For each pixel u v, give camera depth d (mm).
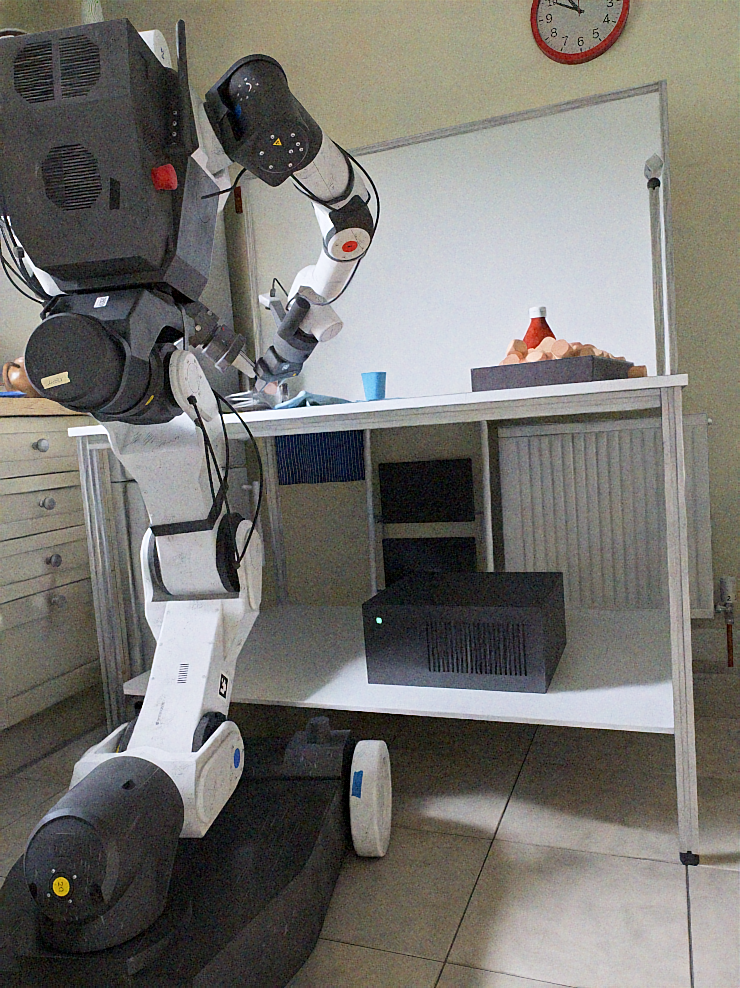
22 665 1808
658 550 2232
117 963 874
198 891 1027
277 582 2452
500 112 2348
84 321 937
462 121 2393
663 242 1973
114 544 2112
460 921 1187
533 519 2353
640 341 2019
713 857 1300
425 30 2403
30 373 947
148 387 1055
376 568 2519
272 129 1049
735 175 2139
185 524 1253
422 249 2203
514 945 1120
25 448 1841
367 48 2476
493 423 2462
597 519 2283
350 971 1092
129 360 979
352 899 1259
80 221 999
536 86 2303
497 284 2137
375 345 2287
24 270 1044
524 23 2295
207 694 1202
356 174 1276
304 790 1295
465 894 1250
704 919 1145
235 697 1615
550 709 1418
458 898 1241
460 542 2390
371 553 2509
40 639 1862
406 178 2197
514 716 1399
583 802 1515
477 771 1682
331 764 1337
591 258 2040
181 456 1202
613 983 1032
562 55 2230
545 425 2306
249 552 1304
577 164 2027
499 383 1370
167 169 994
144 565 1313
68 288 1085
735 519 2236
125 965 873
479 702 1479
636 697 1445
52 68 970
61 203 1088
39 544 1861
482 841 1403
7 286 2205
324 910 1153
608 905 1195
